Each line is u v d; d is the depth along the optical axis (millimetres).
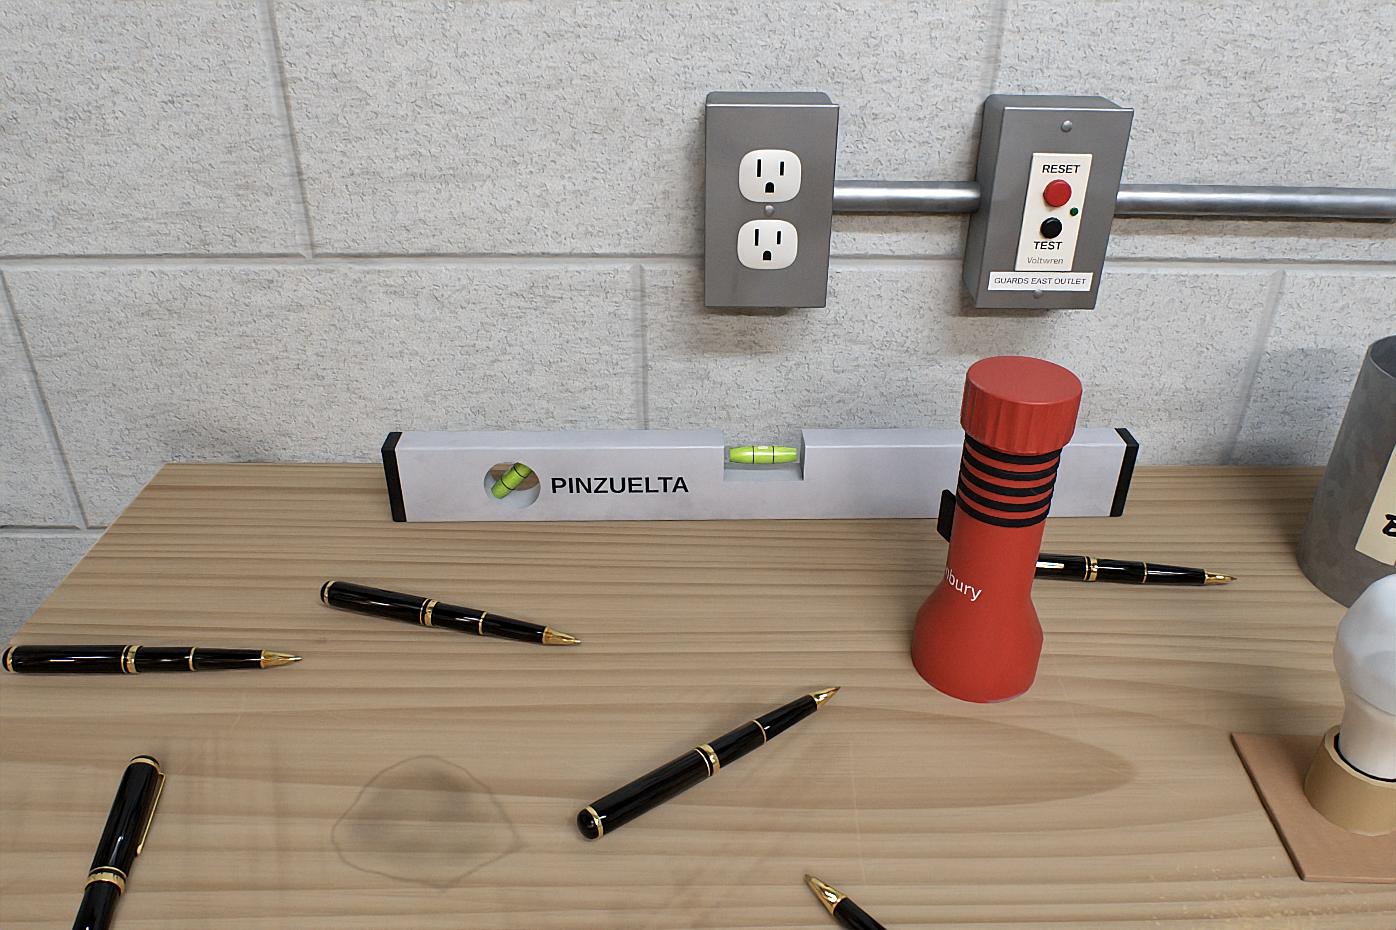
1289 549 604
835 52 574
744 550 601
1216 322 657
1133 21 565
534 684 501
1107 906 393
